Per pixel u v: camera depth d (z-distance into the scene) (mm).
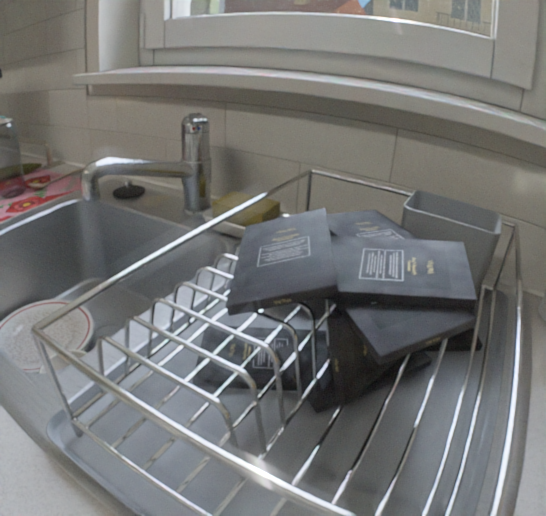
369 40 581
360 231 392
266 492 263
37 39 833
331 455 293
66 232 740
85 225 765
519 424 314
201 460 284
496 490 145
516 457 282
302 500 148
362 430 315
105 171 481
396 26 546
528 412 326
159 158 792
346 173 606
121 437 269
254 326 428
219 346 364
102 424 303
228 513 246
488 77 512
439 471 252
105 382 196
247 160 687
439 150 515
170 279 711
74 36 762
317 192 646
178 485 262
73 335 638
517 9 428
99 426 301
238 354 377
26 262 672
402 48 560
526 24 432
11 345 599
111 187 796
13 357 570
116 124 814
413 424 319
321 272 281
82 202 743
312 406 324
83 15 720
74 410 307
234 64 748
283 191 679
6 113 1058
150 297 763
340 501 257
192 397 338
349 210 631
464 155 499
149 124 765
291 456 291
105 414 288
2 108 1061
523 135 401
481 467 270
